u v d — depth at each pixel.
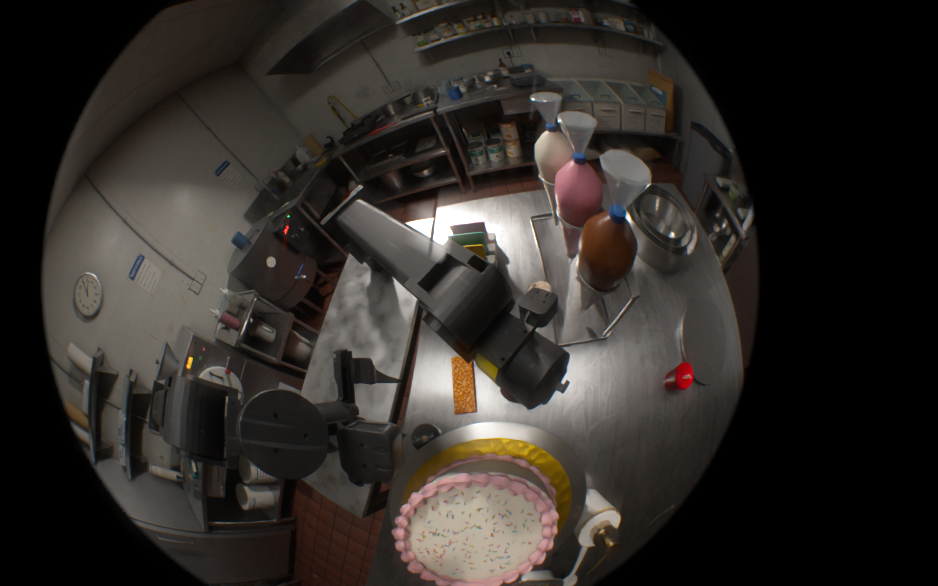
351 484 0.385
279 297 1.641
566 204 0.256
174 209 1.111
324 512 0.985
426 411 0.410
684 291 0.201
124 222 0.679
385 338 0.580
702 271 0.166
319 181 1.848
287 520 0.895
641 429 0.162
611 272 0.175
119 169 0.522
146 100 0.455
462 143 2.208
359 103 1.952
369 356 0.573
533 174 1.781
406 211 2.346
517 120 1.559
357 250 0.377
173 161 1.015
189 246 1.267
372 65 1.536
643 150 1.026
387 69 1.568
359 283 0.740
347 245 0.353
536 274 0.449
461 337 0.163
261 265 1.416
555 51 0.921
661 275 0.259
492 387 0.377
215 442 0.100
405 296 0.623
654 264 0.272
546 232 0.483
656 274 0.270
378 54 1.419
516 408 0.332
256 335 1.362
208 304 1.409
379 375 0.250
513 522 0.112
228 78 1.254
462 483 0.159
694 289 0.179
